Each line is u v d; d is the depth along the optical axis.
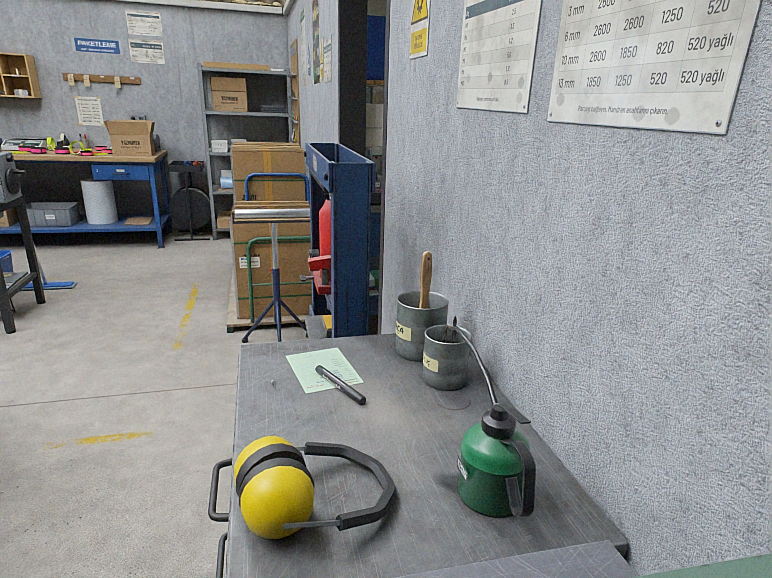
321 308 1.694
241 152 3.752
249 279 3.271
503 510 0.638
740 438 0.471
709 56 0.480
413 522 0.631
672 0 0.518
